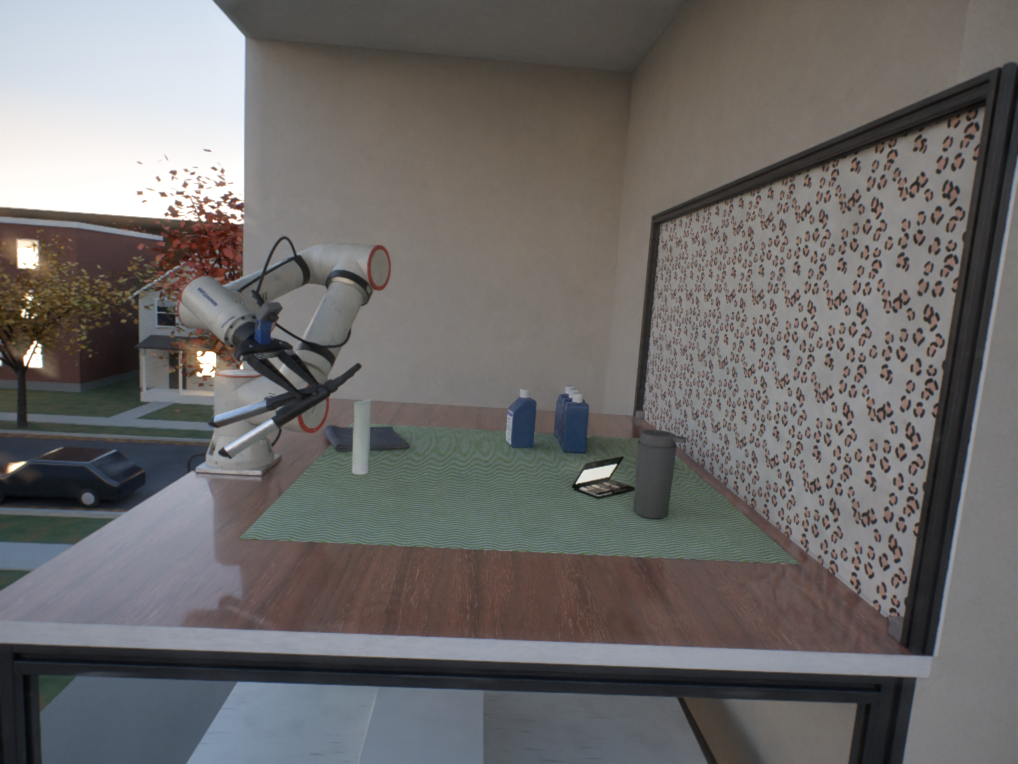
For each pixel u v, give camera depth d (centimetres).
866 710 94.8
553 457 183.5
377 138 335.5
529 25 287.6
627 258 327.7
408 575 103.7
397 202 340.7
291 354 126.1
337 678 87.4
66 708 193.3
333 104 331.7
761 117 181.6
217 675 86.7
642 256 299.3
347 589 97.7
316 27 306.2
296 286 164.6
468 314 351.5
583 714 167.2
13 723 86.4
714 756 189.2
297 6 283.7
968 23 106.7
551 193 345.2
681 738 160.5
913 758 126.1
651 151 293.9
